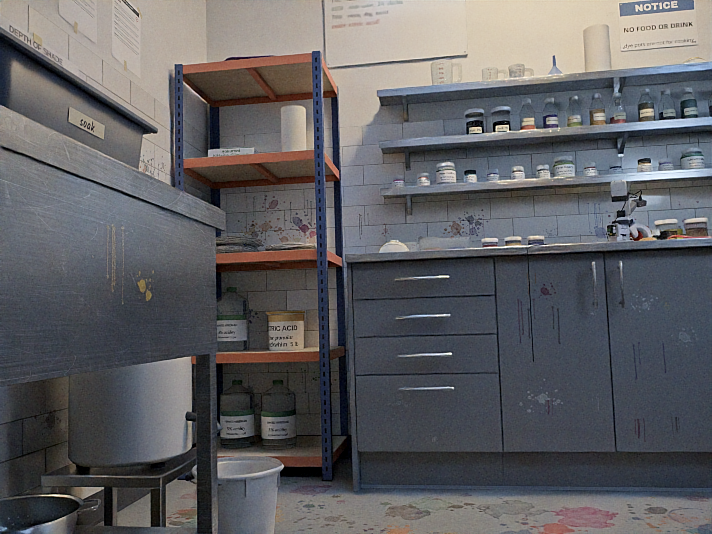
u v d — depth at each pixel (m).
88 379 1.683
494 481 2.357
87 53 2.141
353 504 2.213
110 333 0.949
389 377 2.382
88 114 1.119
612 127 2.716
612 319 2.275
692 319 2.234
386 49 3.100
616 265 2.287
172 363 1.755
